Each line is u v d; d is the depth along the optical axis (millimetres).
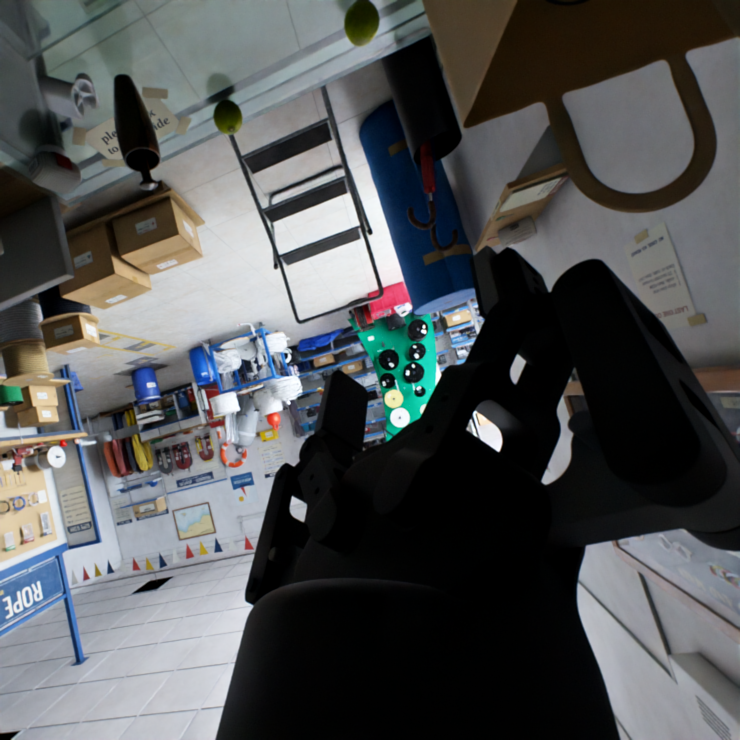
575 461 80
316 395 8143
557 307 95
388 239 3782
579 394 1252
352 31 496
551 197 1192
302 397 7979
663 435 63
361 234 2035
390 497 98
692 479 59
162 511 8999
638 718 1789
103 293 2409
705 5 329
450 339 7443
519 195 1094
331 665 65
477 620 66
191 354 5755
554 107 339
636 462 64
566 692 63
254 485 8473
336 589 74
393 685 60
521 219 1306
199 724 3042
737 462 66
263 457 8438
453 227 1962
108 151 621
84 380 5860
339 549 114
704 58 634
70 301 2575
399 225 2047
